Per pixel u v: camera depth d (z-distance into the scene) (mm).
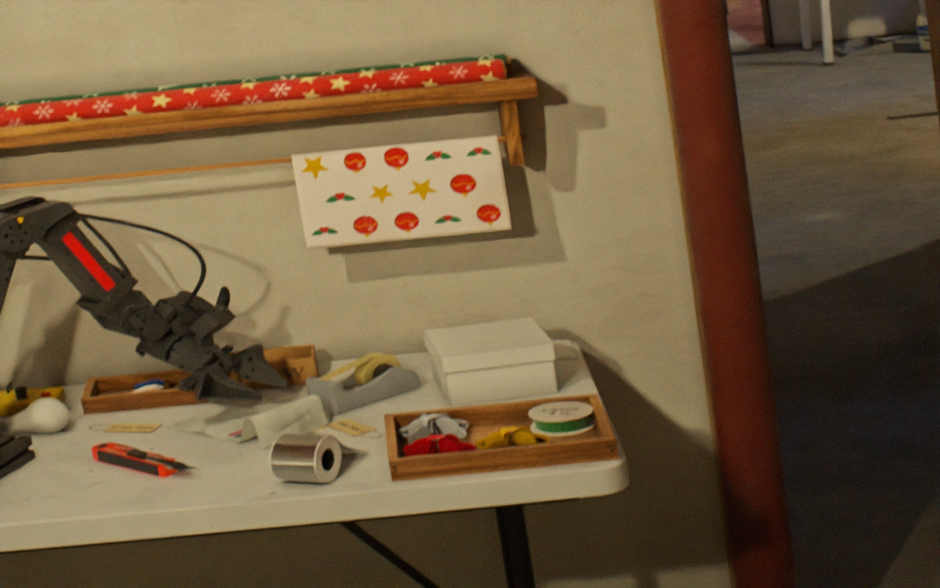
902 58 9205
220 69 3353
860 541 4081
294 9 3339
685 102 3273
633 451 3473
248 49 3348
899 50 9406
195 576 3495
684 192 3402
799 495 4352
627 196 3401
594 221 3407
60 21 3335
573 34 3355
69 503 2869
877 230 6388
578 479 2816
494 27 3351
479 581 3506
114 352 3427
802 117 8166
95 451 3026
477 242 3408
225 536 3484
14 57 3343
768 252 6265
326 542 3489
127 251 3399
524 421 3016
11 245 2989
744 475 3368
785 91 8719
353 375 3217
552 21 3351
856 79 8828
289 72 3356
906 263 6002
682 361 3449
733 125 3280
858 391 4959
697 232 3316
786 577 3404
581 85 3369
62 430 3186
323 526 3484
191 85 3307
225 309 3124
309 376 3297
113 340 3423
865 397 4912
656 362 3449
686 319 3437
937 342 5263
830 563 3992
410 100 3225
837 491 4352
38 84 3351
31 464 3043
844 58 9342
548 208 3401
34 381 3432
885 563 3965
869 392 4944
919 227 6374
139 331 3116
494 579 3506
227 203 3389
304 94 3249
